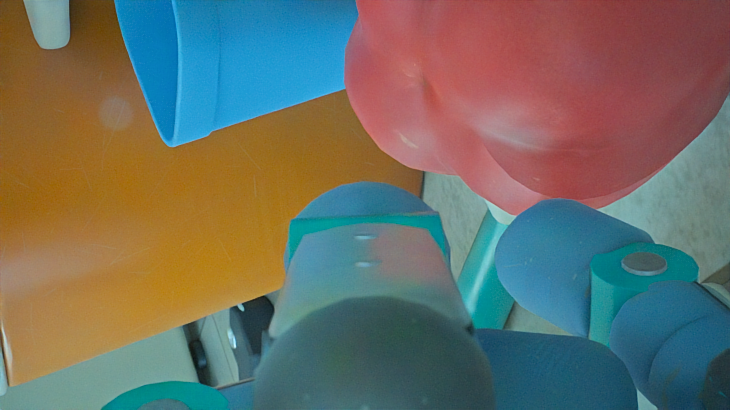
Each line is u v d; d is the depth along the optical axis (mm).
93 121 346
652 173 231
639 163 223
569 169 216
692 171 270
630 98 204
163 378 831
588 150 214
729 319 137
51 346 376
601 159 216
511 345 132
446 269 96
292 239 113
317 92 312
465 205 389
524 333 135
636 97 205
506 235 165
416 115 228
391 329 71
